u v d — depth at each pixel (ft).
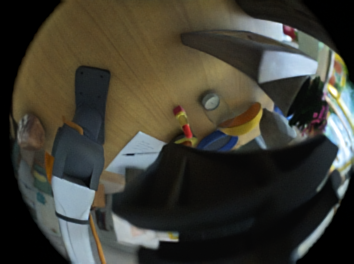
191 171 0.194
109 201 10.155
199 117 0.942
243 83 0.776
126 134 0.840
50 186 2.793
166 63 0.534
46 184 2.427
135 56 0.451
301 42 0.538
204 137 1.212
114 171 1.265
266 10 0.177
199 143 1.252
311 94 0.336
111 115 0.662
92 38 0.275
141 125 0.820
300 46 0.620
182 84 0.664
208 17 0.364
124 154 1.009
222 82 0.726
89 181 0.300
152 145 1.049
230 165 0.173
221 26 0.411
